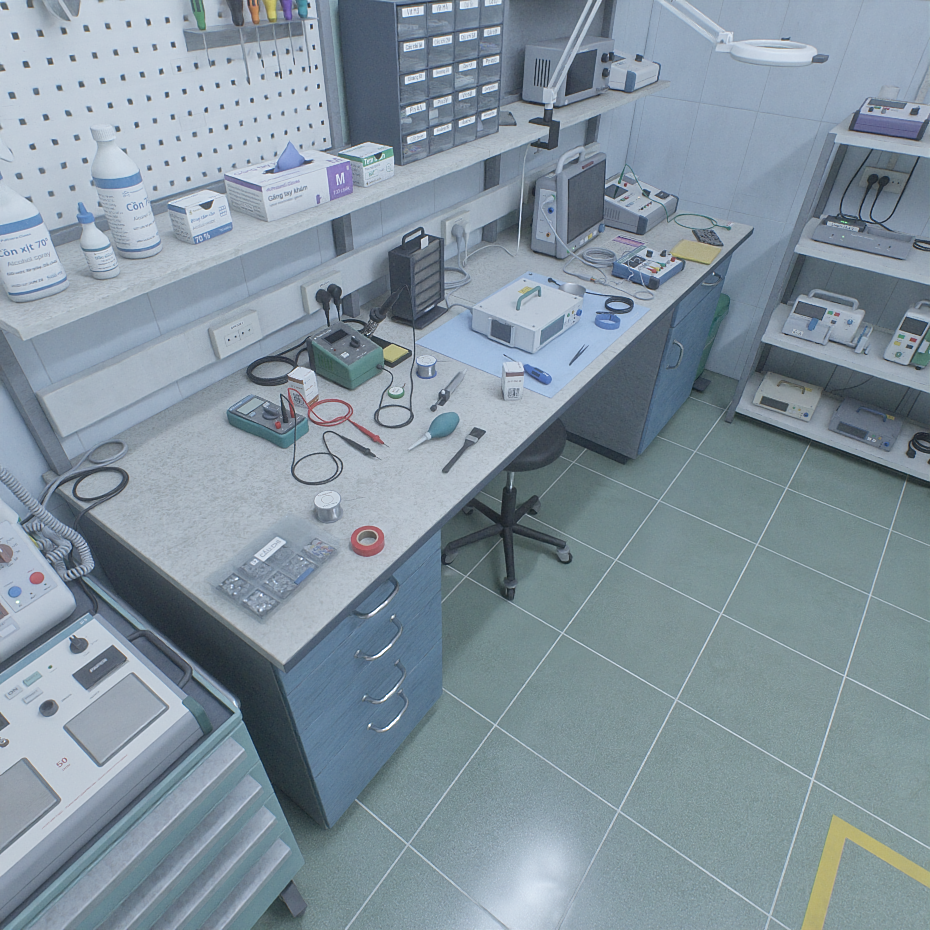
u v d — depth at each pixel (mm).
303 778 1428
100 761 877
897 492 2670
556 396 1582
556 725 1880
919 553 2414
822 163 2258
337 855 1612
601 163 2189
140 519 1243
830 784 1764
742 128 2697
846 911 1539
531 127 1827
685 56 2682
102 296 998
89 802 844
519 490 2642
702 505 2593
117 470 1334
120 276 1052
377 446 1424
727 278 3063
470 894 1553
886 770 1796
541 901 1544
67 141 1105
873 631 2146
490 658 2045
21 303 976
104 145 1002
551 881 1577
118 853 875
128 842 885
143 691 953
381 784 1745
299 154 1293
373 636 1334
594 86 2088
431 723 1878
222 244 1159
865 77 2374
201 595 1108
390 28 1353
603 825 1676
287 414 1441
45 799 838
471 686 1970
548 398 1575
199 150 1301
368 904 1534
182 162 1283
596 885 1572
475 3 1503
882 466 2795
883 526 2519
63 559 1229
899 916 1533
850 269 2735
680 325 2350
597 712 1913
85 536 1450
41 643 1009
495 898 1548
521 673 2007
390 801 1712
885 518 2553
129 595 1507
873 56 2330
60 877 828
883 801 1732
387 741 1645
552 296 1825
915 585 2298
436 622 1587
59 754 885
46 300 985
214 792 1027
